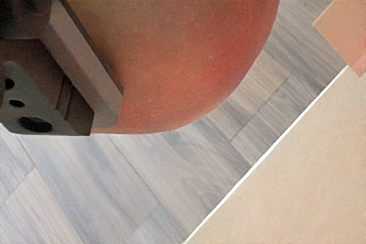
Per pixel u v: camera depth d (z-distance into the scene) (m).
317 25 0.429
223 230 0.517
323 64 1.627
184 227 1.658
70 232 1.834
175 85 0.169
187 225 1.656
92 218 1.814
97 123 0.161
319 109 0.513
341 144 0.494
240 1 0.167
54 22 0.131
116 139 1.872
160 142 1.790
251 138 1.653
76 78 0.145
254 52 0.182
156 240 1.685
